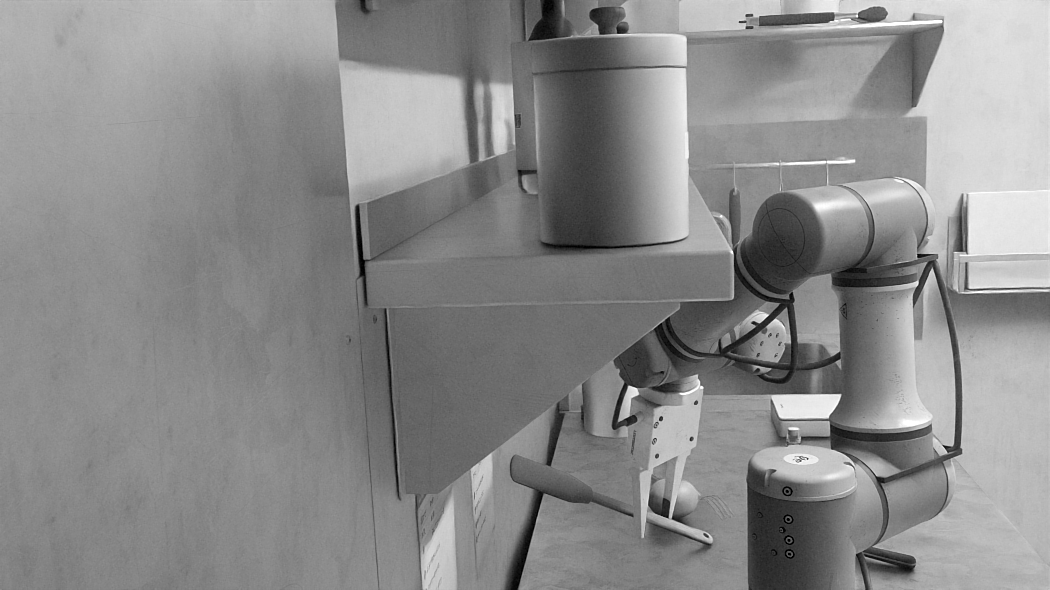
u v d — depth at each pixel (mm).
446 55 924
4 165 283
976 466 2421
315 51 552
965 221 2302
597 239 635
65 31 315
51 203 305
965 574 1178
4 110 284
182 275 389
